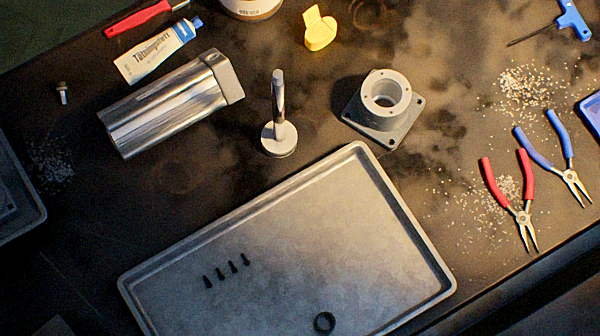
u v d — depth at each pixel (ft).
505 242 6.707
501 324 9.554
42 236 6.712
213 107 6.682
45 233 6.718
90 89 6.995
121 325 6.554
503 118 6.943
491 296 8.989
